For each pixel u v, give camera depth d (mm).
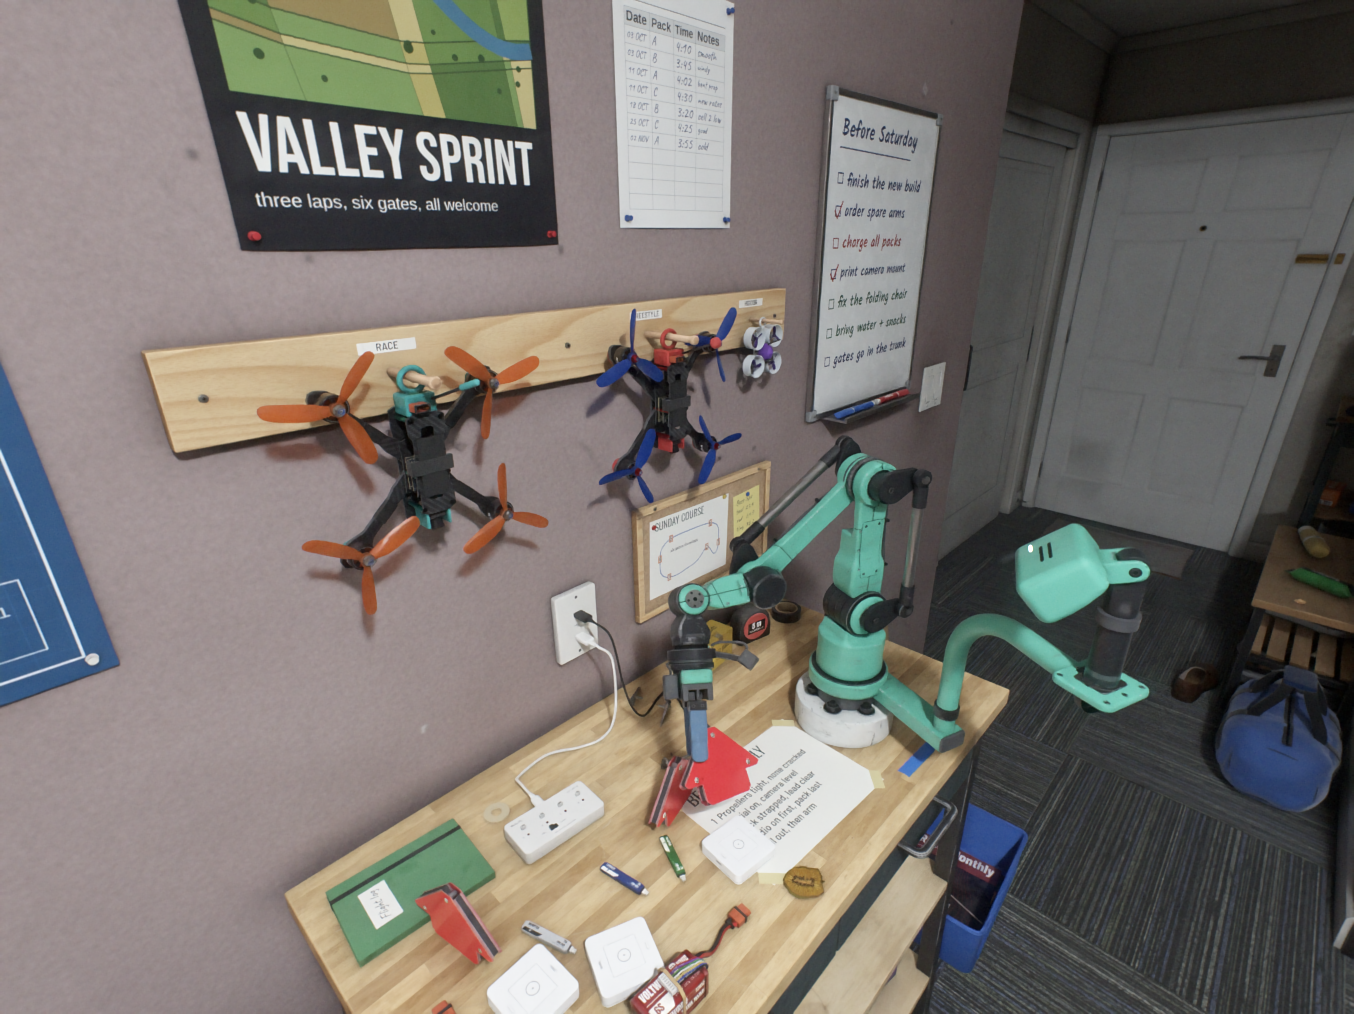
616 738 995
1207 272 3165
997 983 1471
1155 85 3097
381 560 764
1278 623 2371
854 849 814
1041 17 2553
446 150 696
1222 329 3180
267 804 741
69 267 519
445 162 699
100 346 543
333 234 639
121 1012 691
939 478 1926
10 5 469
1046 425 3800
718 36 920
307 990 841
